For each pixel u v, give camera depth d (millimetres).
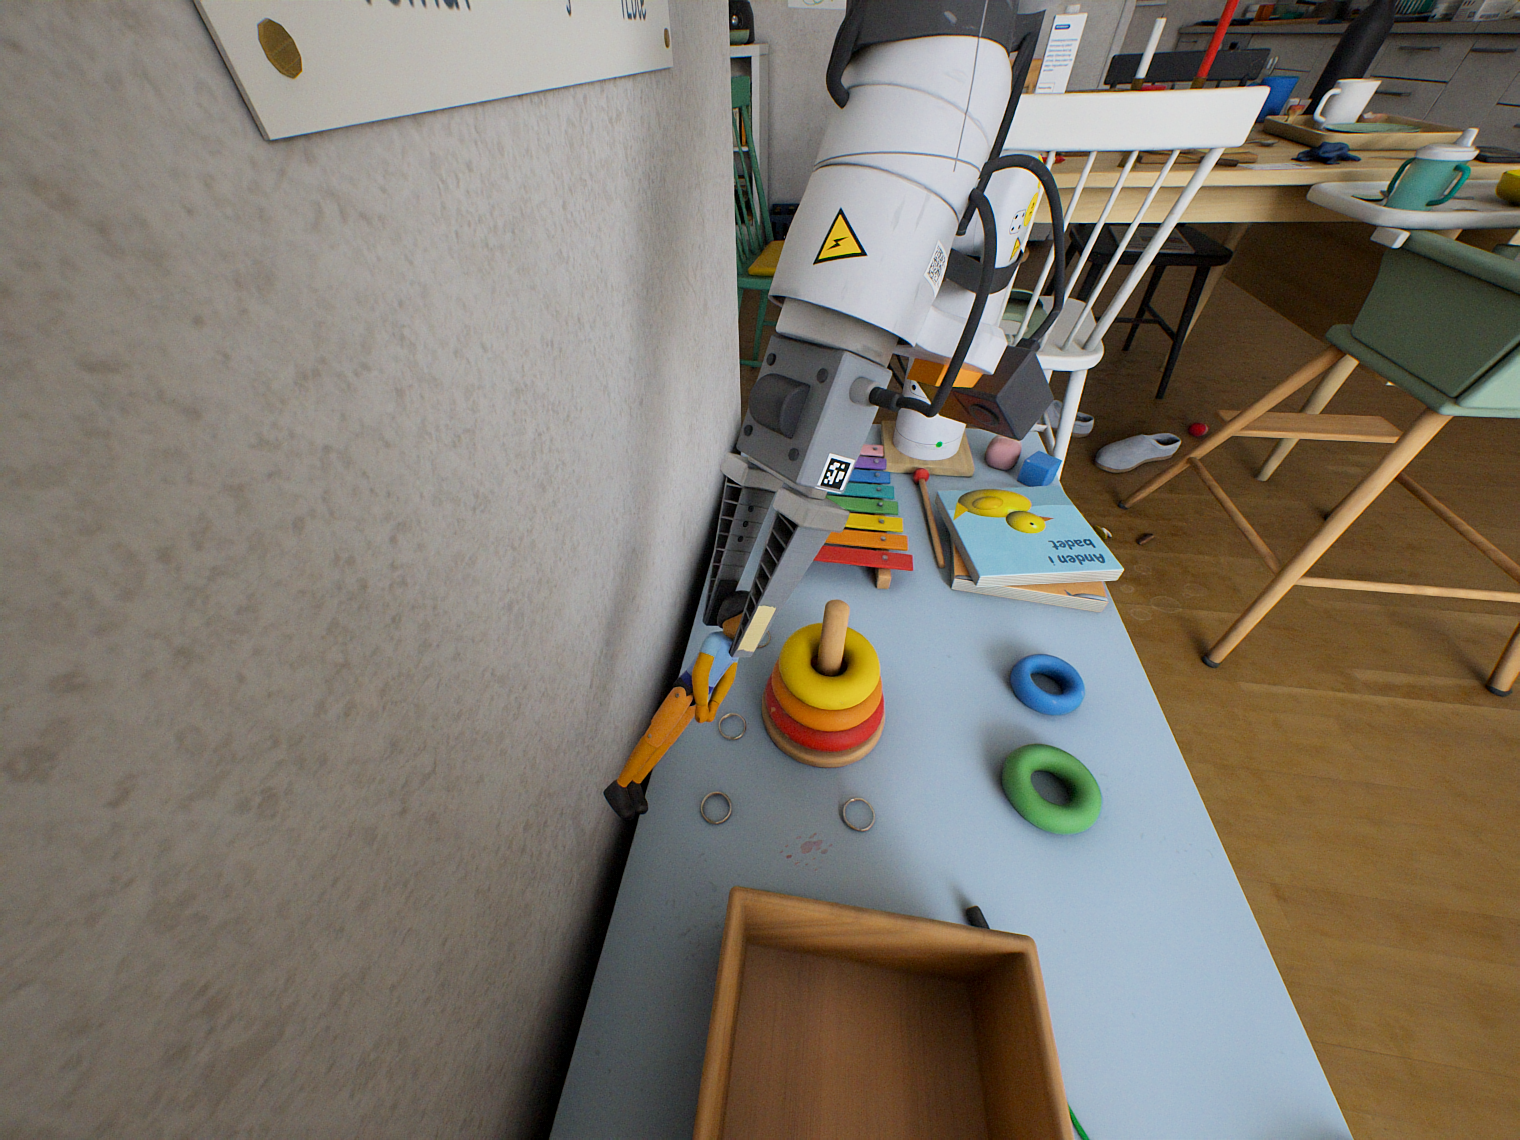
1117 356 2177
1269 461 1529
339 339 152
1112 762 444
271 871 146
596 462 334
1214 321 2389
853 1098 304
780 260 245
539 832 302
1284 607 1230
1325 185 1049
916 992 337
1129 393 1959
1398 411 1804
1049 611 561
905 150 206
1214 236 3301
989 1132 290
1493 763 961
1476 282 799
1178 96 797
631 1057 326
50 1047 104
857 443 262
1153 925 364
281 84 128
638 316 384
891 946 306
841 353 236
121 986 115
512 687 260
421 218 178
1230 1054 317
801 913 287
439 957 223
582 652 339
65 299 97
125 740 112
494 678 244
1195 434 1734
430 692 203
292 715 148
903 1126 296
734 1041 323
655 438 448
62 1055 106
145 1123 122
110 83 101
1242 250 1805
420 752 200
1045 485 706
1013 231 542
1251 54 1609
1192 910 369
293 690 148
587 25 269
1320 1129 295
